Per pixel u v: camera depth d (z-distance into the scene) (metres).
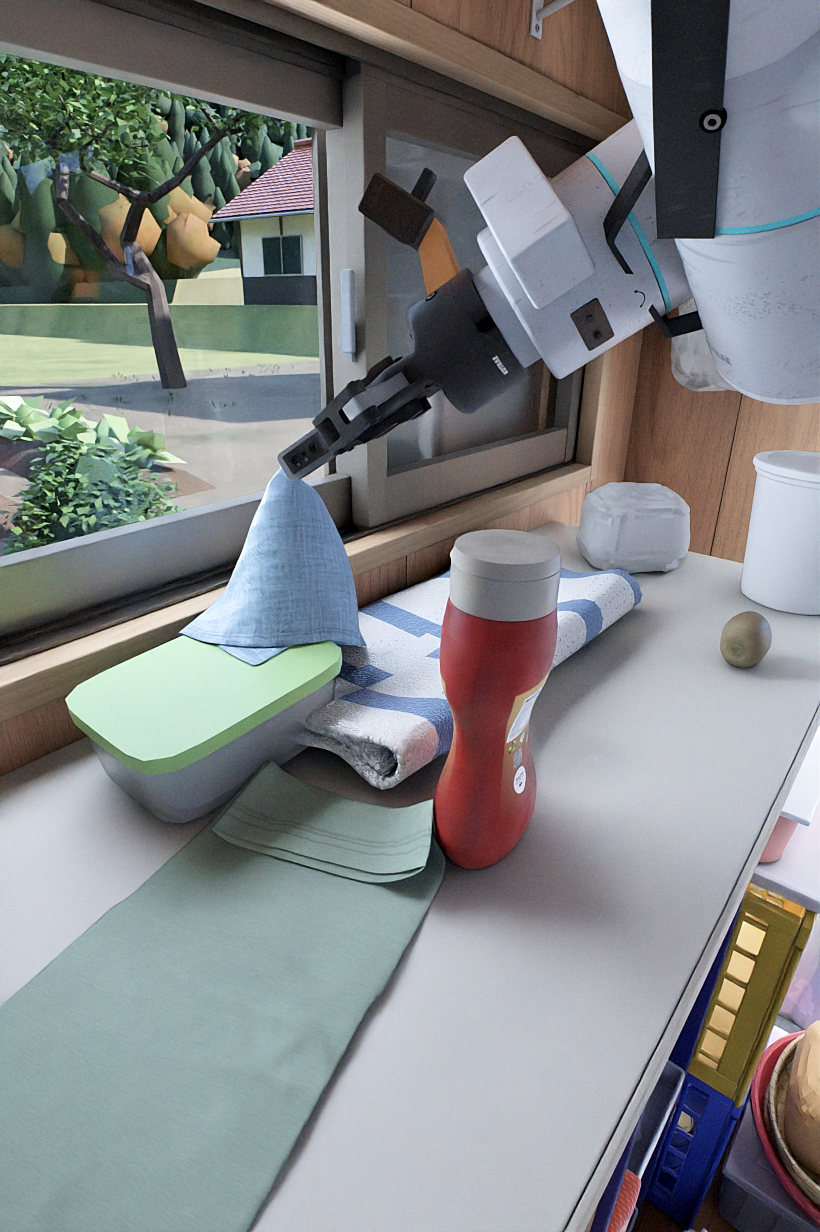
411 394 0.399
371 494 0.691
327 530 0.491
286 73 0.517
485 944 0.329
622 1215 0.695
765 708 0.526
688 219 0.251
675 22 0.188
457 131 0.644
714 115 0.208
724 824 0.407
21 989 0.300
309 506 0.479
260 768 0.425
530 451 0.924
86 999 0.296
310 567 0.475
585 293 0.353
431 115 0.612
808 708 0.526
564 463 1.011
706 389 0.938
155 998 0.297
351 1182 0.236
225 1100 0.257
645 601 0.715
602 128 0.788
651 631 0.649
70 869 0.368
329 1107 0.259
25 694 0.433
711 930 0.337
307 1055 0.273
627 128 0.341
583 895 0.357
